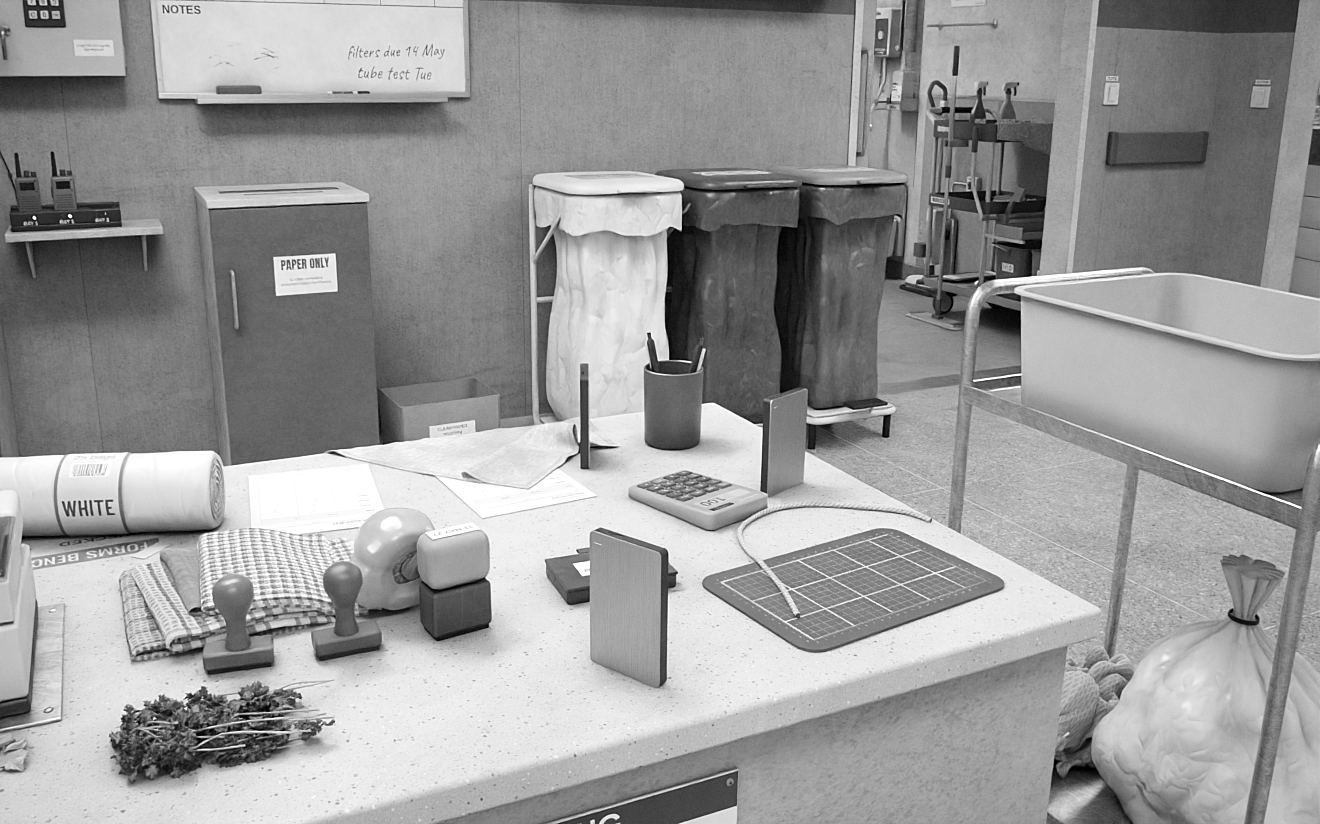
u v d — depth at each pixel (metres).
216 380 3.352
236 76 3.314
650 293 3.612
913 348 5.516
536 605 1.083
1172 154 5.091
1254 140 5.018
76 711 0.889
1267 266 5.019
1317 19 4.773
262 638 0.972
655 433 1.530
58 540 1.211
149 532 1.236
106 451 3.410
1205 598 2.890
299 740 0.858
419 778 0.814
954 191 6.840
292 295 3.160
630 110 3.909
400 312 3.716
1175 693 1.604
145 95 3.232
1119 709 1.709
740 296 3.764
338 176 3.527
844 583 1.130
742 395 3.856
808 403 4.072
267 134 3.405
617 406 3.636
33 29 2.986
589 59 3.800
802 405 1.383
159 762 0.809
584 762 0.856
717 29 3.983
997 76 6.415
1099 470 3.833
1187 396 1.457
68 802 0.778
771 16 4.064
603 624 0.963
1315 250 5.556
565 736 0.869
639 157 3.965
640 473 1.442
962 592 1.112
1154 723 1.614
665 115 3.972
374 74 3.487
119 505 1.194
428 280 3.733
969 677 1.053
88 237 3.065
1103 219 5.035
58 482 1.187
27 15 2.968
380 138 3.557
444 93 3.593
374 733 0.869
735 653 0.997
